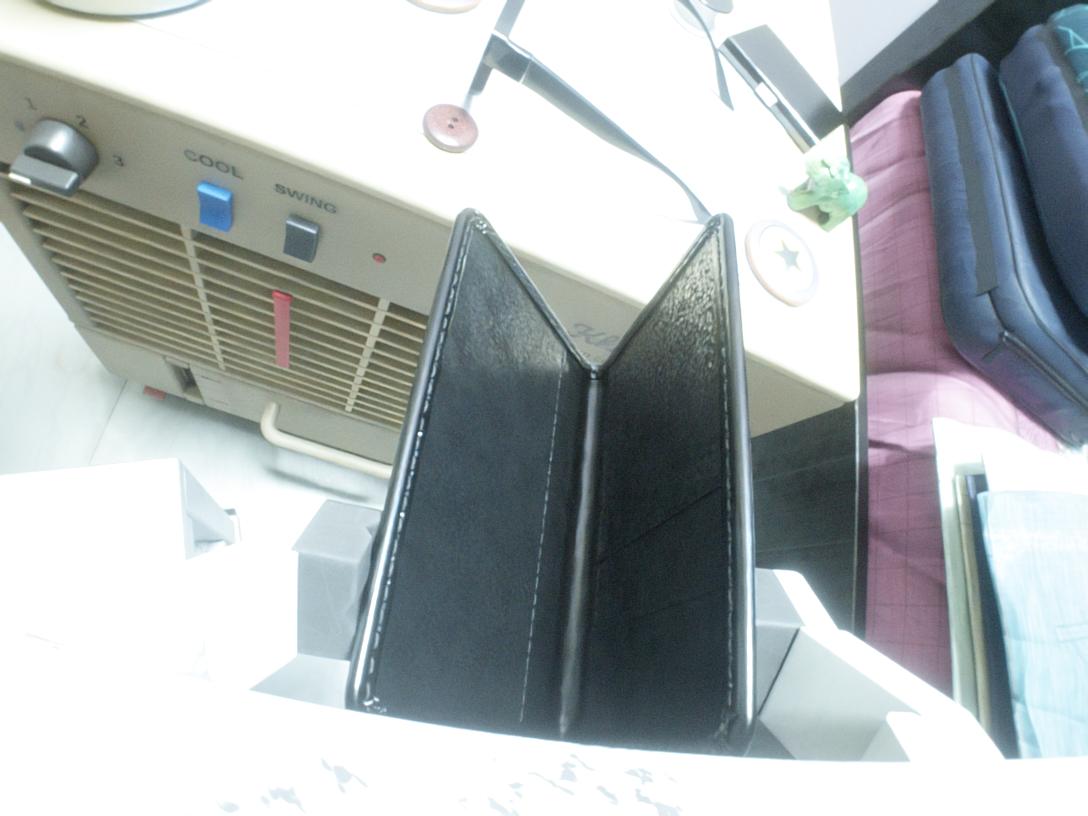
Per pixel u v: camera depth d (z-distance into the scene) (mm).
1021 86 502
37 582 250
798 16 453
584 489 152
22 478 259
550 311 148
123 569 269
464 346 110
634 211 297
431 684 88
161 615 56
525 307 136
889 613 493
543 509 132
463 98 274
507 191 270
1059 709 320
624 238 291
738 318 98
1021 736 318
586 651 131
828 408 350
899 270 611
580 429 160
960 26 581
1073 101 431
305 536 78
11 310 620
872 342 619
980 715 362
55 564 256
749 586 77
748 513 82
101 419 636
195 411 684
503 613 110
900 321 590
